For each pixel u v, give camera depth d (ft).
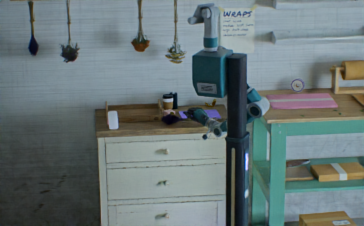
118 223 17.142
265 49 17.875
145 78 17.794
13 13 17.136
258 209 18.748
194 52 17.740
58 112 17.815
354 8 17.814
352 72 17.641
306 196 18.934
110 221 17.092
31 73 17.522
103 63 17.613
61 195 18.347
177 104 17.817
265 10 17.636
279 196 16.740
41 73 17.543
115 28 17.430
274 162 16.523
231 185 15.224
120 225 17.159
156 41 17.593
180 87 17.925
